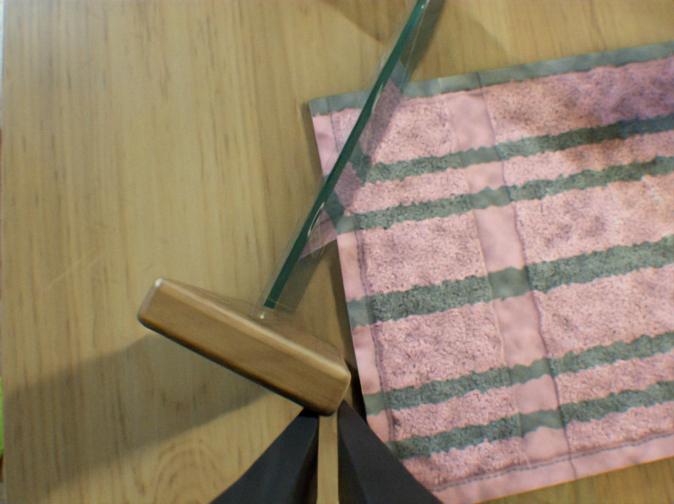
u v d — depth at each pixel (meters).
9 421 0.214
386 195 0.230
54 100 0.239
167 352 0.221
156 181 0.234
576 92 0.241
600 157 0.236
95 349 0.220
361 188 0.230
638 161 0.236
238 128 0.239
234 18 0.249
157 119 0.239
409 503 0.077
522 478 0.211
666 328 0.223
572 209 0.232
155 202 0.232
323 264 0.229
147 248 0.228
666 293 0.226
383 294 0.223
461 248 0.227
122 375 0.219
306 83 0.244
